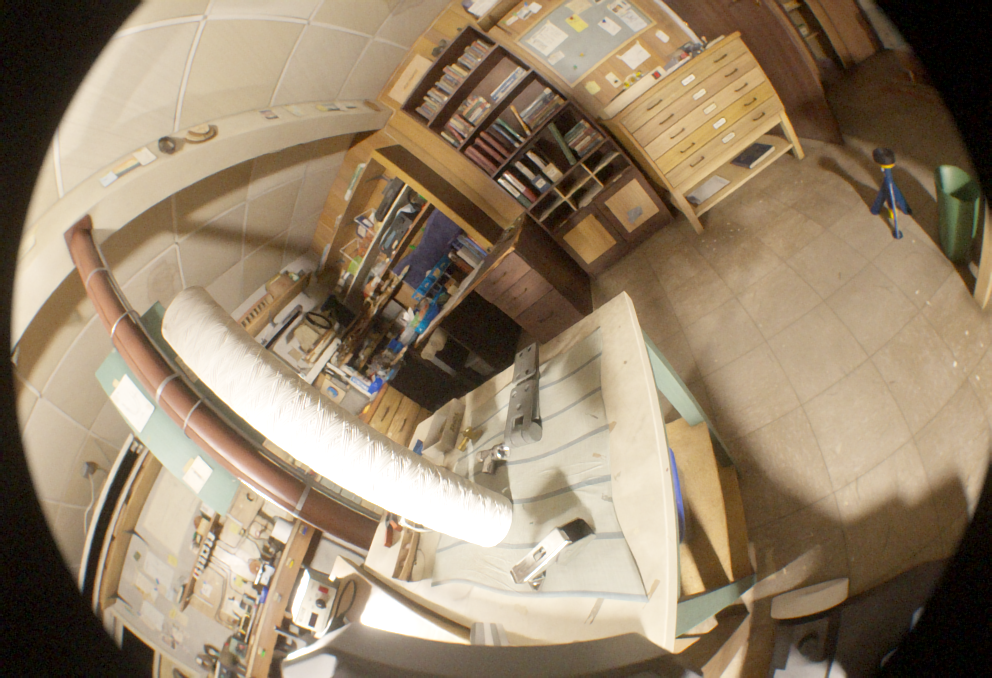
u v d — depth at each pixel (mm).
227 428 426
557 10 1051
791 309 722
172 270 834
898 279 292
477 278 1727
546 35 1213
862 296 443
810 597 155
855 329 448
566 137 1568
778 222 920
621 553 152
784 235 865
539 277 1622
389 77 1519
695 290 1231
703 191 1401
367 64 1187
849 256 521
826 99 443
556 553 168
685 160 1150
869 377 355
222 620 530
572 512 210
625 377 267
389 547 396
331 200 2330
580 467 238
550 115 1429
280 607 734
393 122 1796
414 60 1249
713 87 822
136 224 417
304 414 178
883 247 362
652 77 928
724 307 1025
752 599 327
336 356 2086
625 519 171
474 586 220
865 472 259
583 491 217
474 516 232
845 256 539
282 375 180
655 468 181
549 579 174
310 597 325
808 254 716
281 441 168
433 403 2753
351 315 2559
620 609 120
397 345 2215
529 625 151
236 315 1846
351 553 1639
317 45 716
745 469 609
